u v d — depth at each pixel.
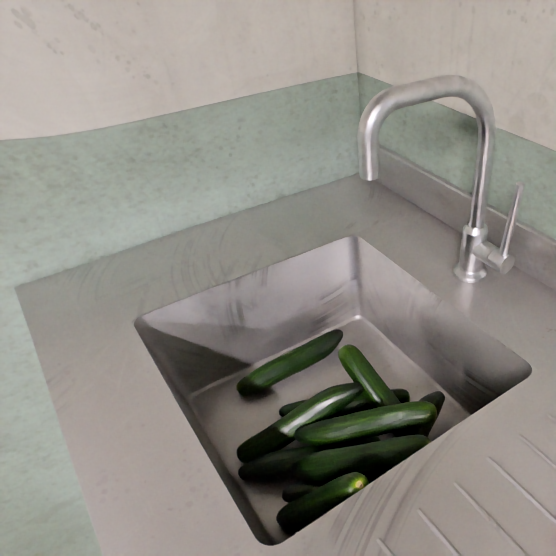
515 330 0.617
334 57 0.776
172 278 0.689
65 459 0.903
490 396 0.668
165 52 0.628
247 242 0.758
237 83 0.707
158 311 0.644
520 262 0.703
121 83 0.619
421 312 0.719
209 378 0.757
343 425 0.621
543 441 0.496
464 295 0.668
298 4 0.694
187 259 0.723
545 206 0.635
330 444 0.629
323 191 0.882
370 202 0.854
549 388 0.547
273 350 0.808
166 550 0.411
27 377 0.766
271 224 0.797
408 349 0.800
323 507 0.499
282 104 0.770
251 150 0.783
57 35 0.568
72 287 0.673
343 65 0.794
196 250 0.740
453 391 0.741
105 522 0.427
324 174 0.898
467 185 0.735
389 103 0.441
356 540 0.420
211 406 0.737
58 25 0.565
